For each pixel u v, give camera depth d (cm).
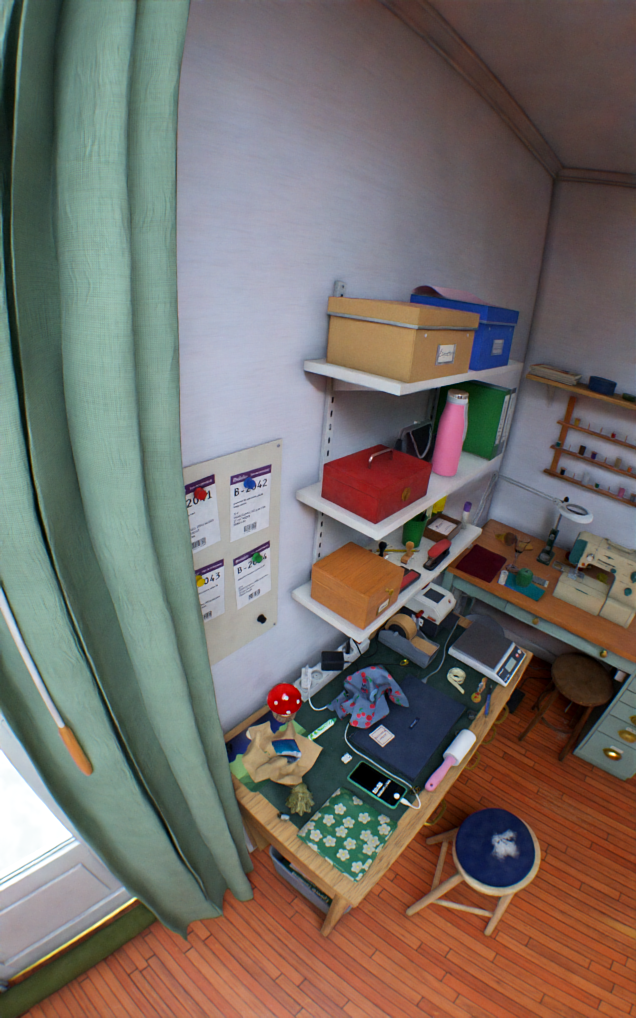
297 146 63.5
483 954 97.6
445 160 95.5
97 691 43.1
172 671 48.7
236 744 105.6
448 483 107.1
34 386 29.2
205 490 77.4
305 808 88.8
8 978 68.6
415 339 69.4
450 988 87.7
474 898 117.5
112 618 49.6
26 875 68.8
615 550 157.4
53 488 33.3
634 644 146.3
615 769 157.9
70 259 28.4
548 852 131.6
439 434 107.5
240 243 64.2
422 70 76.1
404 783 98.7
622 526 186.9
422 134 85.2
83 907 88.9
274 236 68.4
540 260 173.7
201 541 80.9
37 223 28.1
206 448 75.1
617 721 153.3
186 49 42.4
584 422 187.4
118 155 24.8
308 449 96.8
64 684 39.6
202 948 96.7
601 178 144.2
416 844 139.0
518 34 66.3
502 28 65.5
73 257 28.2
